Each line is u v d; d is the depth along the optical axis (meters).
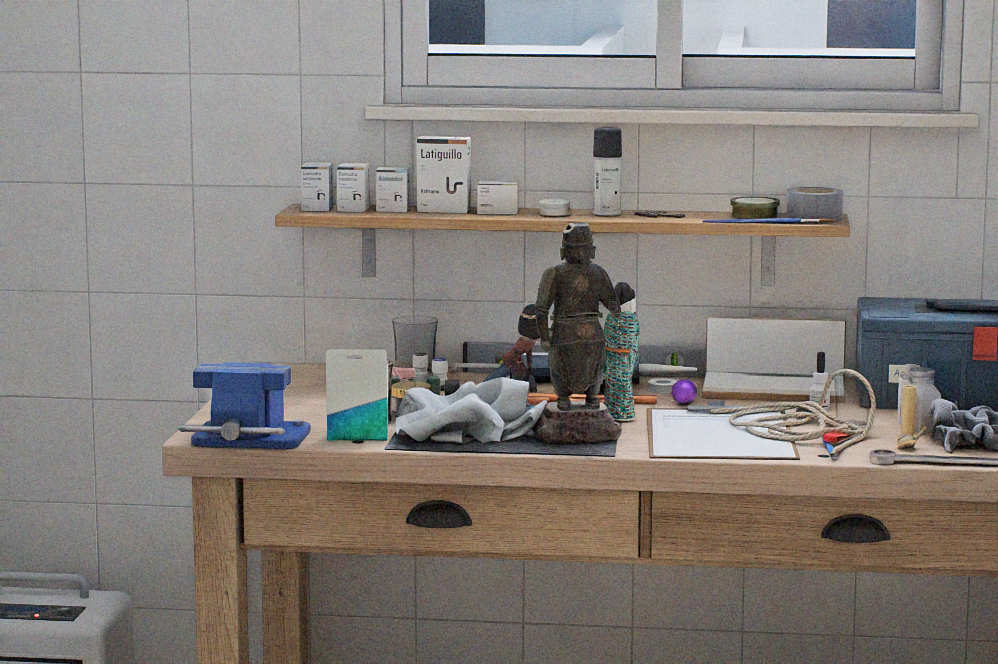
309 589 4.200
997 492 3.379
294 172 4.046
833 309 3.982
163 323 4.130
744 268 3.985
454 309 4.061
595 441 3.516
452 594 4.167
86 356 4.160
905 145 3.910
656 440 3.533
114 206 4.098
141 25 4.026
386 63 3.992
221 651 3.623
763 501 3.481
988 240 3.925
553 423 3.509
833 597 4.083
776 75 3.949
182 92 4.041
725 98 3.934
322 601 4.200
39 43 4.055
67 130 4.080
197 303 4.115
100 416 4.180
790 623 4.102
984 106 3.881
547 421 3.516
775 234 3.826
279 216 3.921
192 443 3.515
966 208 3.919
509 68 3.971
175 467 3.524
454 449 3.483
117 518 4.216
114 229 4.106
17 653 3.896
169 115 4.053
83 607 3.961
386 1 3.970
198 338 4.128
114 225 4.105
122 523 4.216
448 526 3.522
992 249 3.927
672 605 4.122
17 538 4.247
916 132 3.903
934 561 3.468
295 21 3.992
